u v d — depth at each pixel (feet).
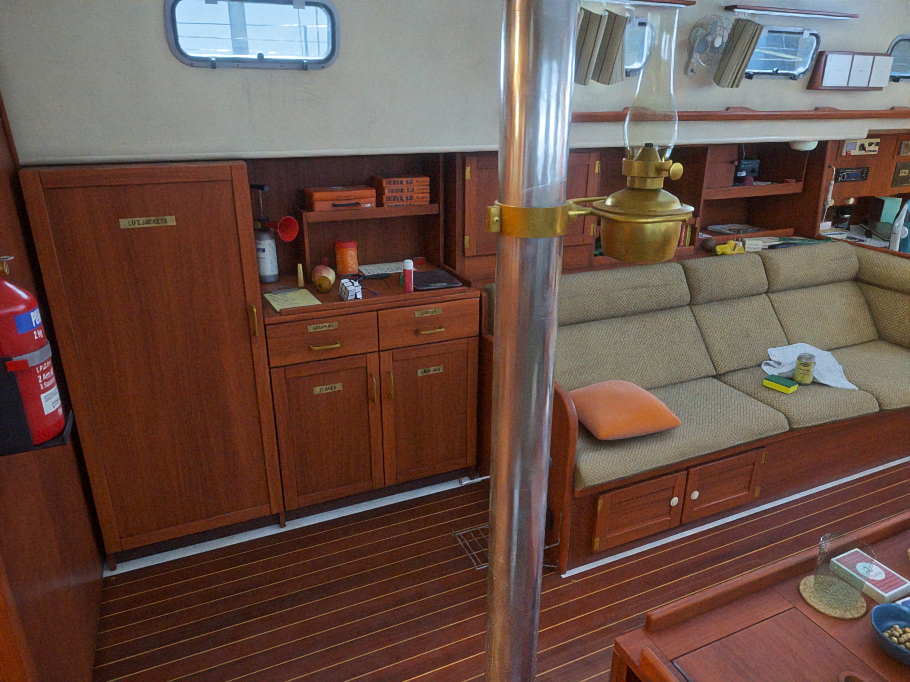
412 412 7.638
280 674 5.585
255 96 6.069
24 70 5.259
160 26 5.485
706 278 8.581
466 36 6.595
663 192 2.461
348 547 7.153
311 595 6.466
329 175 7.966
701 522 7.523
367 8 6.078
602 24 6.667
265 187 7.328
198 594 6.469
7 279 4.774
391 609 6.297
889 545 3.565
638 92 7.790
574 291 7.780
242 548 7.127
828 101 9.175
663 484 6.926
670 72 7.832
